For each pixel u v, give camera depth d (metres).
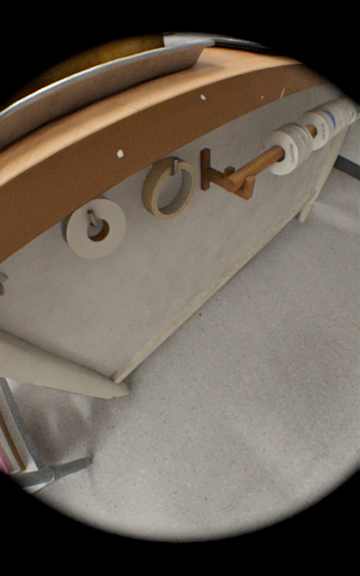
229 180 0.334
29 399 0.906
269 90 0.192
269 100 0.202
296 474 0.691
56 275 0.318
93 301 0.414
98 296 0.415
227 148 0.412
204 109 0.158
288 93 0.214
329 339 0.923
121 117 0.123
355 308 0.979
